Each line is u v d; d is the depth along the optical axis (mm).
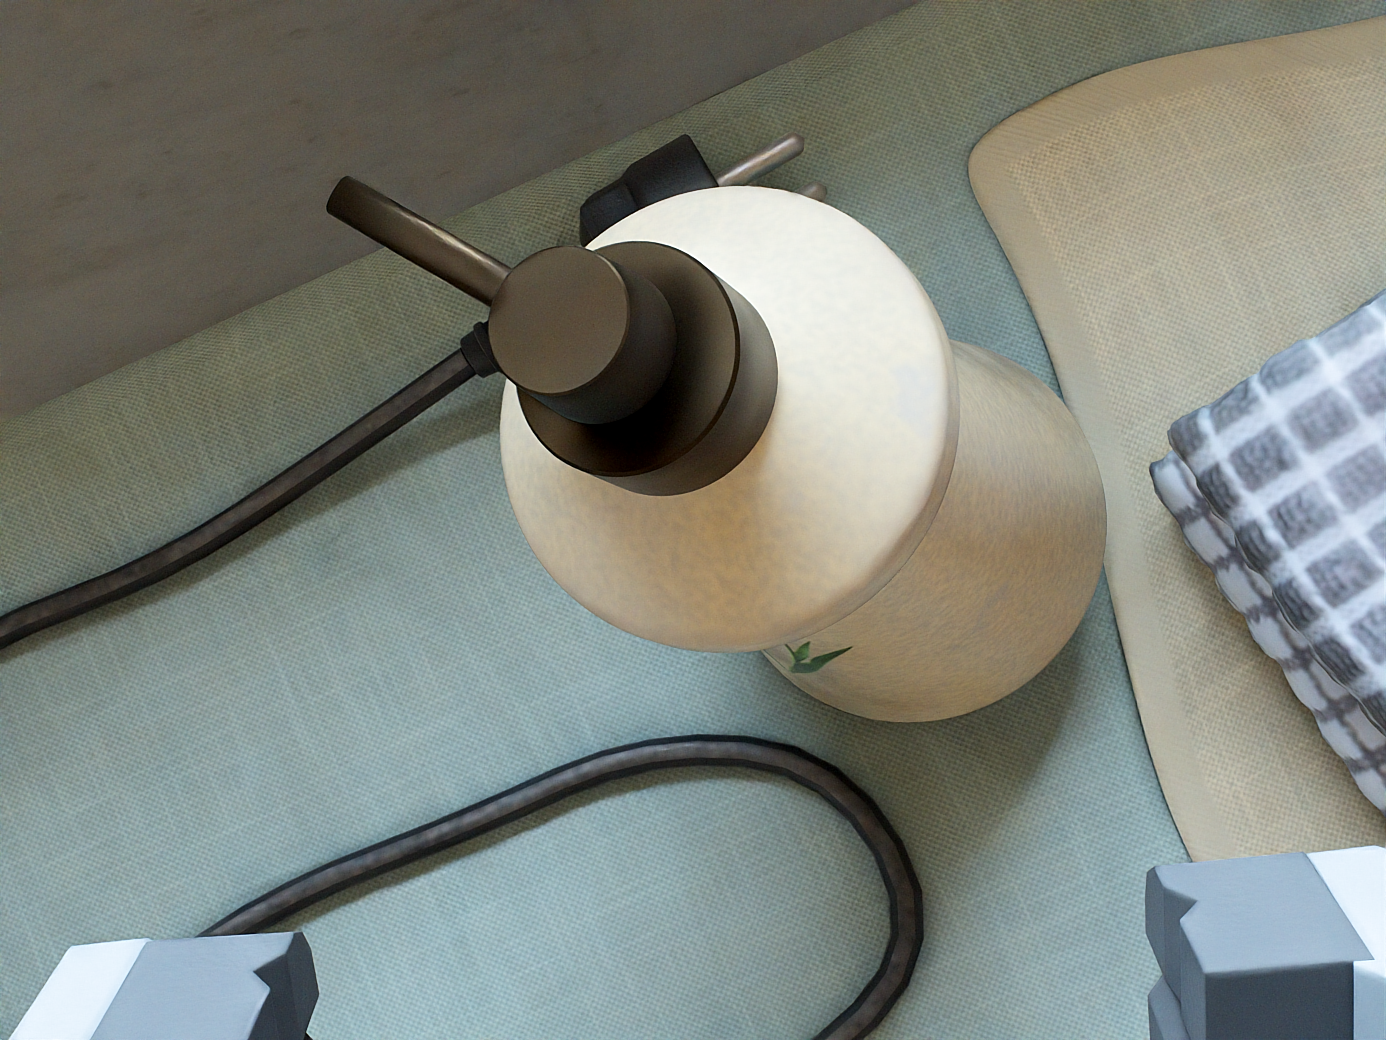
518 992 407
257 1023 120
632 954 406
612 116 874
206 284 876
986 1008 397
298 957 131
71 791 424
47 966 419
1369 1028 114
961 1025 397
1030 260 417
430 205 889
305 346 433
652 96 871
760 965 403
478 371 411
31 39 643
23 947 420
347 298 434
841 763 407
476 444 426
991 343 417
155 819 421
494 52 775
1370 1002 114
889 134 426
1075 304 415
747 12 828
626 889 408
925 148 425
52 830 423
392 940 412
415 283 433
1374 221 411
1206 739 398
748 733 410
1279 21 421
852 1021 393
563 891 409
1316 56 417
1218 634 401
